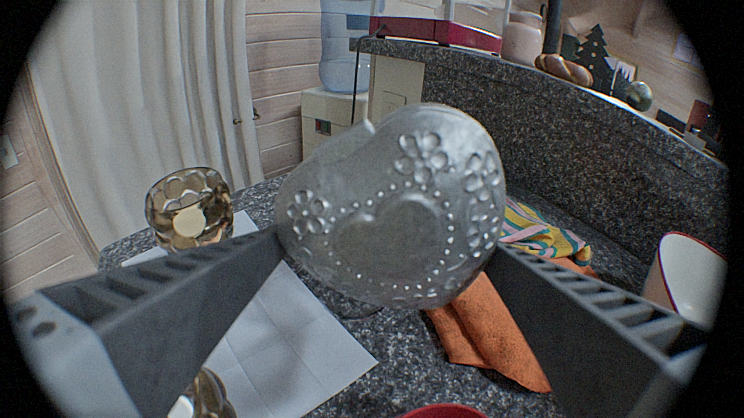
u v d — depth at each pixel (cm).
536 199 40.9
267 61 100.3
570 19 333.8
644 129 22.2
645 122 21.8
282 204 9.3
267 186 39.6
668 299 11.1
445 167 7.4
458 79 46.1
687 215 20.8
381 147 7.9
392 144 7.7
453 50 41.1
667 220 24.0
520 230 26.4
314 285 25.8
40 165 50.1
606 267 28.0
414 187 7.7
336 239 8.6
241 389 16.7
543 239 27.1
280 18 93.1
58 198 59.7
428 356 20.2
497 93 41.5
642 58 322.6
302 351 20.1
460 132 7.4
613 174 30.4
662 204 24.3
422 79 52.5
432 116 7.5
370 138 8.1
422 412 13.1
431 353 20.5
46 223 58.6
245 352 19.4
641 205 27.5
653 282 14.3
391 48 50.4
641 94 35.8
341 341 21.2
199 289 5.5
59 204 60.7
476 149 7.5
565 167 36.8
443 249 8.5
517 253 8.8
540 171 40.7
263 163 123.9
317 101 102.3
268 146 121.4
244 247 7.9
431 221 8.0
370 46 54.1
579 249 26.0
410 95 56.4
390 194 7.9
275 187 39.4
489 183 7.9
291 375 18.3
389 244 8.5
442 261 8.7
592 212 35.1
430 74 50.1
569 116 33.3
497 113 43.1
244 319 21.9
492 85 41.6
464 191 7.6
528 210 36.1
